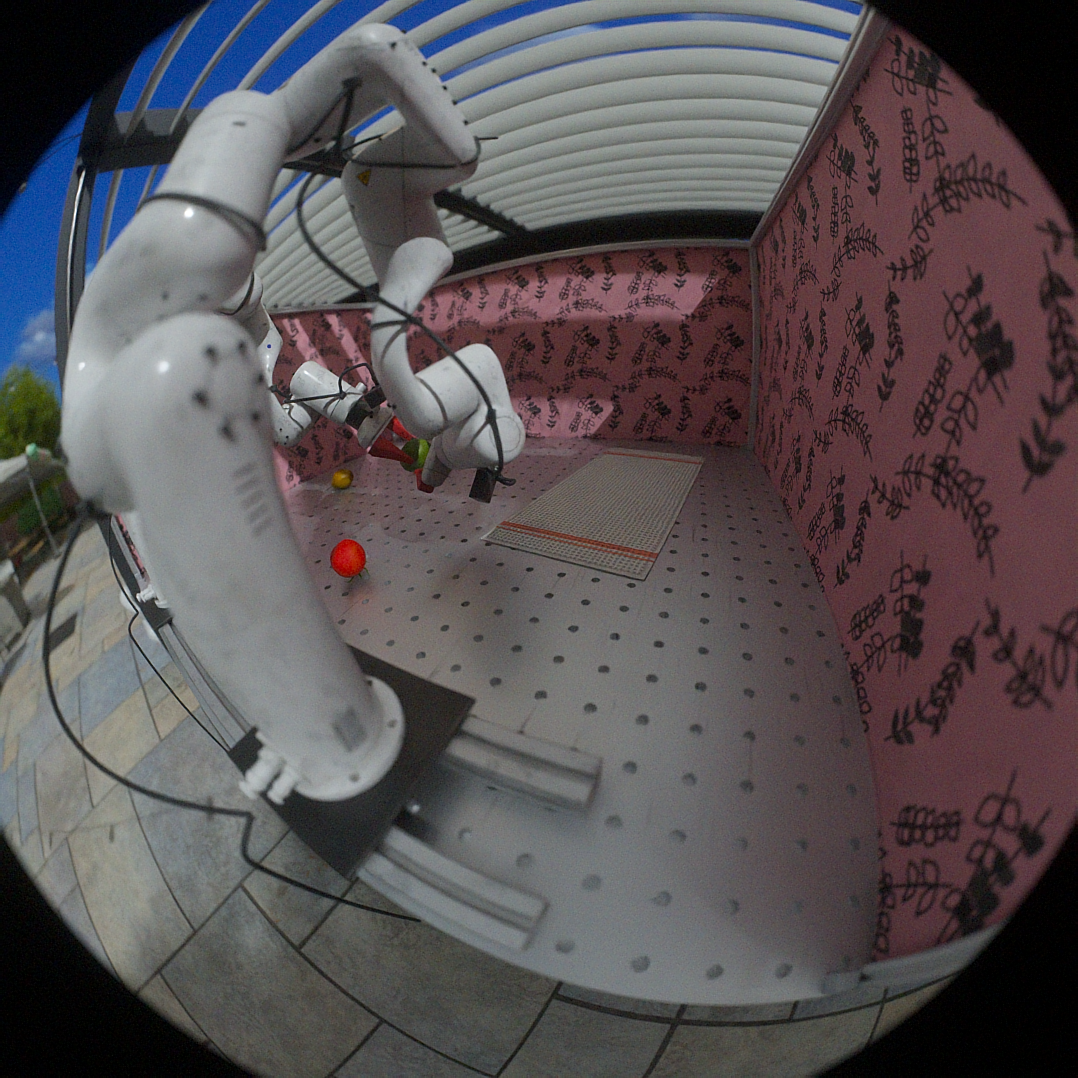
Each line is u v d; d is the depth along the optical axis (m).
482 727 0.257
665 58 0.543
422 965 0.368
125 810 0.432
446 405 0.360
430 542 0.637
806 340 0.460
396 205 0.232
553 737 0.284
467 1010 0.268
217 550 0.124
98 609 1.562
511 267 1.021
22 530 3.778
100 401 0.074
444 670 0.365
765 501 0.660
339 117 0.130
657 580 0.474
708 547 0.533
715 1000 0.064
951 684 0.116
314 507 0.888
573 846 0.193
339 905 0.476
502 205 2.125
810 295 0.405
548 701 0.320
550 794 0.204
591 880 0.174
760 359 0.840
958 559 0.135
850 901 0.092
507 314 1.109
